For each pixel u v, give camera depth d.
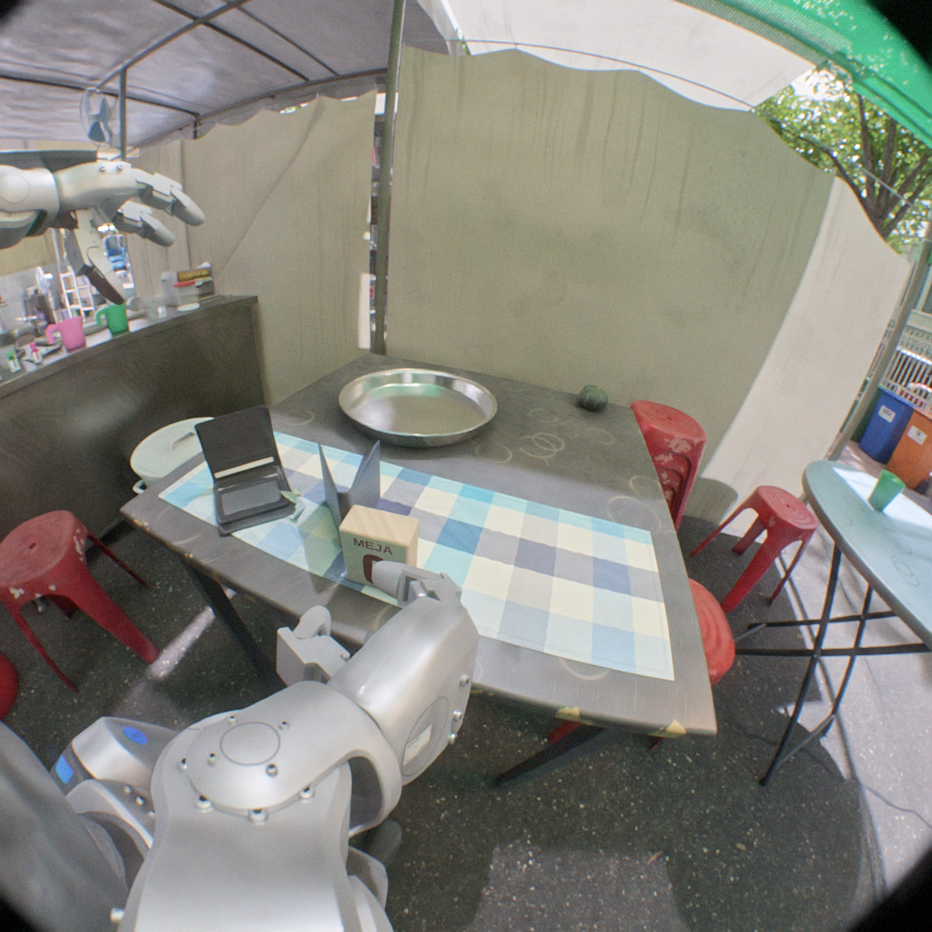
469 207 1.165
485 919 0.390
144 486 1.189
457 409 0.684
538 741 0.757
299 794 0.062
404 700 0.109
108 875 0.052
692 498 1.508
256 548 0.355
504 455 0.563
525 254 1.209
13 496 0.652
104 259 0.204
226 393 1.564
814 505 0.536
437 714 0.123
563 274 1.213
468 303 1.374
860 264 0.722
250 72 1.480
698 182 0.857
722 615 0.619
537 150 0.983
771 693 0.791
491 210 1.154
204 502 0.402
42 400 0.713
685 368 1.219
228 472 0.434
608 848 0.507
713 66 0.868
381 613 0.310
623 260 1.093
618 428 0.696
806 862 0.327
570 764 0.700
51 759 0.438
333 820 0.059
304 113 1.090
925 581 0.316
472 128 0.991
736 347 1.110
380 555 0.299
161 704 0.686
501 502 0.462
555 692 0.254
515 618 0.315
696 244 0.972
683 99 0.709
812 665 0.534
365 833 0.541
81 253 0.182
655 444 0.994
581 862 0.487
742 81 0.872
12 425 0.626
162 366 1.163
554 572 0.366
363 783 0.097
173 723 0.655
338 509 0.325
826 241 0.748
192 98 1.640
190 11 0.752
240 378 1.634
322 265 1.475
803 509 0.981
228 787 0.055
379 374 0.737
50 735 0.486
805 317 0.925
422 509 0.437
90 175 0.159
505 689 0.256
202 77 1.385
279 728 0.077
